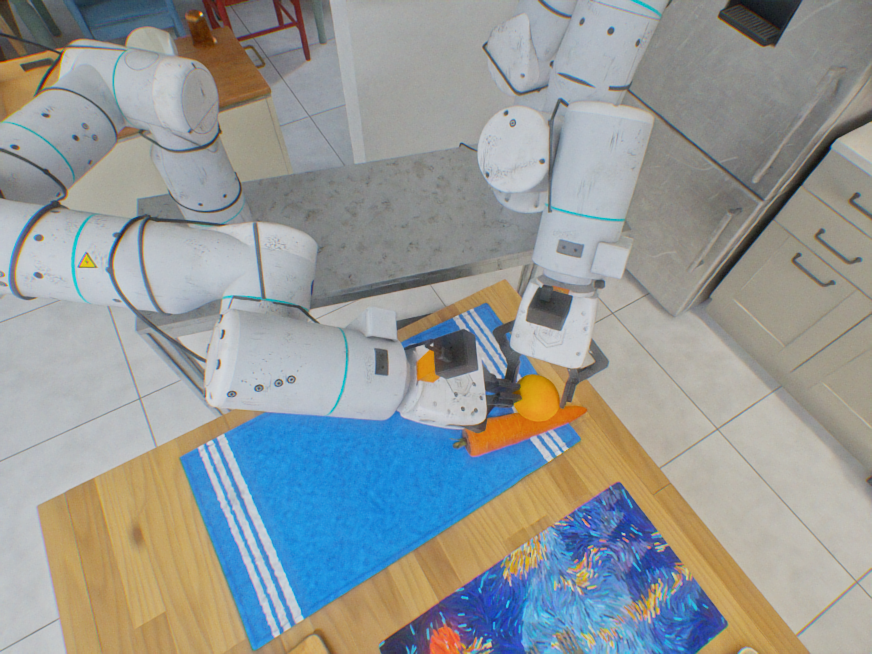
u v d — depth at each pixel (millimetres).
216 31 1802
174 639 778
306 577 821
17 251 541
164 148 871
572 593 825
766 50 1393
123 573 820
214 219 1021
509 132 617
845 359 1699
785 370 2006
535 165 610
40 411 1896
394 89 1716
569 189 592
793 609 1653
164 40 1579
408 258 1162
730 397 2022
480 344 1049
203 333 2085
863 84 1281
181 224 1188
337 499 884
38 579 1622
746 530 1770
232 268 582
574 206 593
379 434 945
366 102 1697
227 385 473
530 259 1218
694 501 1812
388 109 1764
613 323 2179
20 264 547
